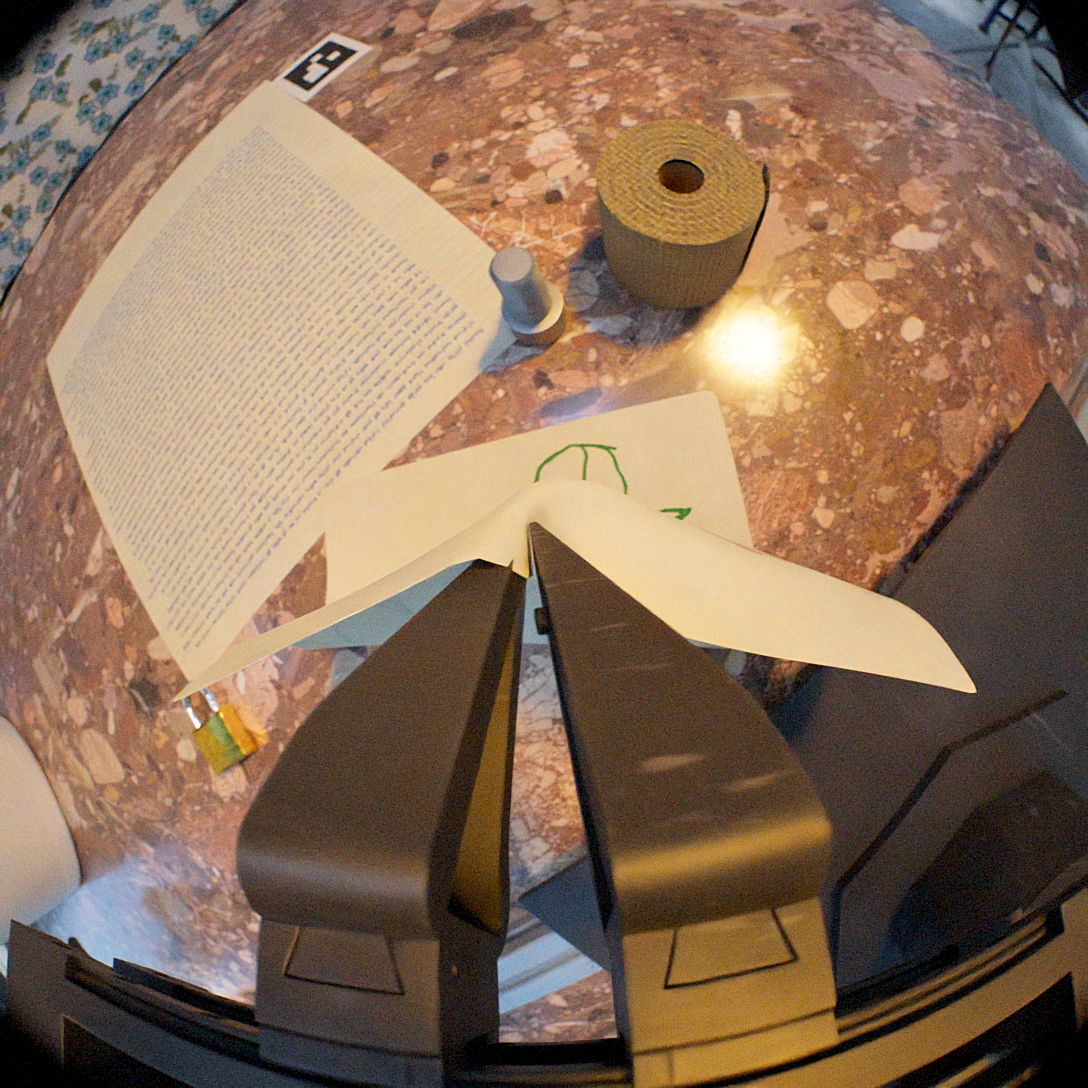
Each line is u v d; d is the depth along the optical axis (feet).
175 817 1.050
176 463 0.999
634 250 0.682
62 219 1.118
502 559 0.293
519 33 0.860
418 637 0.233
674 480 0.845
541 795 0.899
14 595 1.156
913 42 0.704
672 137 0.612
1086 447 0.587
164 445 1.005
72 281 1.087
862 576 0.808
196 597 0.998
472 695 0.197
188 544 0.998
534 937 0.790
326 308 0.933
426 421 0.907
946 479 0.777
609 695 0.190
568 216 0.862
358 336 0.924
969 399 0.762
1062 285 0.698
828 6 0.736
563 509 0.384
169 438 1.002
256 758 0.990
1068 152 2.666
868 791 0.669
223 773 1.009
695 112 0.816
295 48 0.952
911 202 0.757
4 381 1.165
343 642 0.680
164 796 1.052
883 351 0.788
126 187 1.051
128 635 1.045
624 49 0.828
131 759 1.068
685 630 0.374
